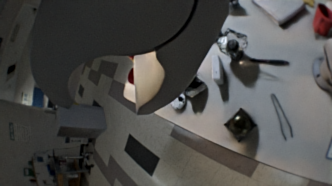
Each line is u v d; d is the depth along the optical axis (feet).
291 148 0.719
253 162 2.562
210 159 3.340
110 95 7.323
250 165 2.588
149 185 4.410
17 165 4.240
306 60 0.724
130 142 5.522
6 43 3.074
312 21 0.605
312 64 0.670
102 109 7.407
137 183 4.804
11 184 3.204
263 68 1.057
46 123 6.319
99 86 8.578
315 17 0.492
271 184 2.003
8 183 2.947
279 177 1.927
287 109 0.836
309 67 0.698
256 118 1.030
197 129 1.398
